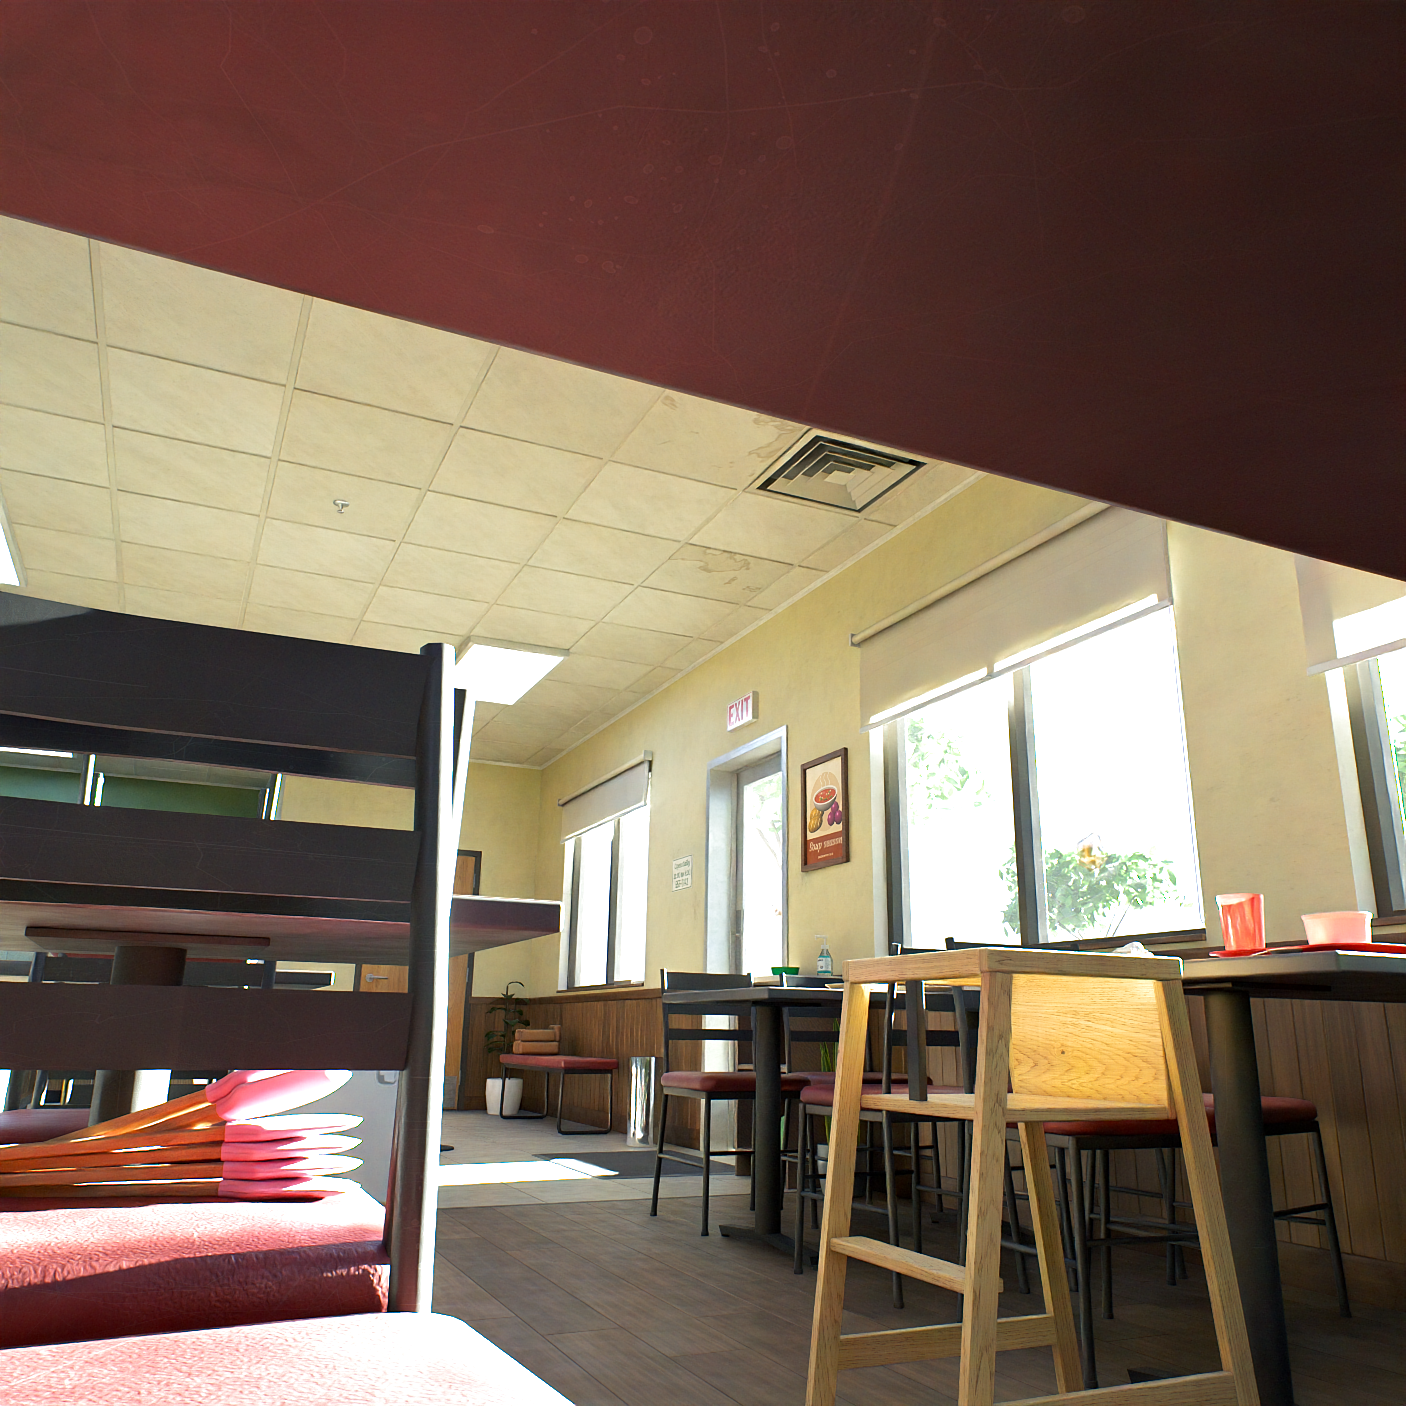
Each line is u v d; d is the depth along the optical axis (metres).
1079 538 4.107
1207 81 0.121
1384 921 2.898
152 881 0.597
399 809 9.518
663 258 0.150
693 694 7.215
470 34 0.117
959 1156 3.347
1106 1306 2.631
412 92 0.124
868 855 5.138
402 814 9.518
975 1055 3.825
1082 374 0.175
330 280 0.156
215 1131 0.911
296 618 6.546
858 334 0.166
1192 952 3.422
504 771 9.980
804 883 5.628
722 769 6.813
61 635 0.624
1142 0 0.112
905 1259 1.633
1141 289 0.155
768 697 6.253
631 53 0.119
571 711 8.354
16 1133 1.510
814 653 5.843
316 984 2.684
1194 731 3.549
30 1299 0.652
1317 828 3.120
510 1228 3.710
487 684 7.573
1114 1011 1.825
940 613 4.830
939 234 0.145
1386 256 0.148
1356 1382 2.163
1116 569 3.909
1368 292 0.155
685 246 0.148
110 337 3.897
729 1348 2.330
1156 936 3.670
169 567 5.845
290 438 4.547
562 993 8.793
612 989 7.831
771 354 0.171
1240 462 0.201
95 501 5.121
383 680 0.692
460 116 0.127
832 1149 1.847
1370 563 0.242
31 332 3.876
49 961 1.924
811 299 0.158
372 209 0.142
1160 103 0.124
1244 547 3.467
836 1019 4.837
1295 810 3.190
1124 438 0.193
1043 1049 1.959
